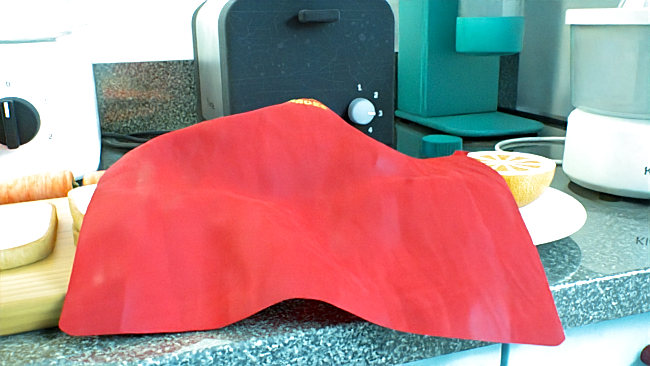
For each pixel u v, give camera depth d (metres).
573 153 0.546
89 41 0.830
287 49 0.582
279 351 0.310
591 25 0.508
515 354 0.389
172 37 0.863
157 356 0.292
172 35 0.862
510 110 0.980
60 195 0.513
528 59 1.009
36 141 0.558
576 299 0.367
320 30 0.588
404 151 0.720
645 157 0.493
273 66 0.581
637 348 0.424
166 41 0.862
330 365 0.322
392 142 0.643
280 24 0.574
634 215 0.480
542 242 0.385
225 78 0.586
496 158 0.484
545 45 0.966
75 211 0.378
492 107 0.896
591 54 0.875
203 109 0.776
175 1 0.853
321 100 0.605
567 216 0.437
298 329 0.315
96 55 0.837
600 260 0.395
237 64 0.570
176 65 0.855
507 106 1.048
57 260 0.364
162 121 0.867
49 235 0.375
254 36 0.569
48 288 0.326
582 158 0.534
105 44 0.837
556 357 0.401
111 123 0.846
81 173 0.587
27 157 0.559
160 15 0.851
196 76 0.802
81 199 0.402
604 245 0.420
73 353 0.296
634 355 0.425
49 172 0.518
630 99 0.816
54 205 0.432
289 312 0.333
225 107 0.603
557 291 0.360
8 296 0.318
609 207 0.501
